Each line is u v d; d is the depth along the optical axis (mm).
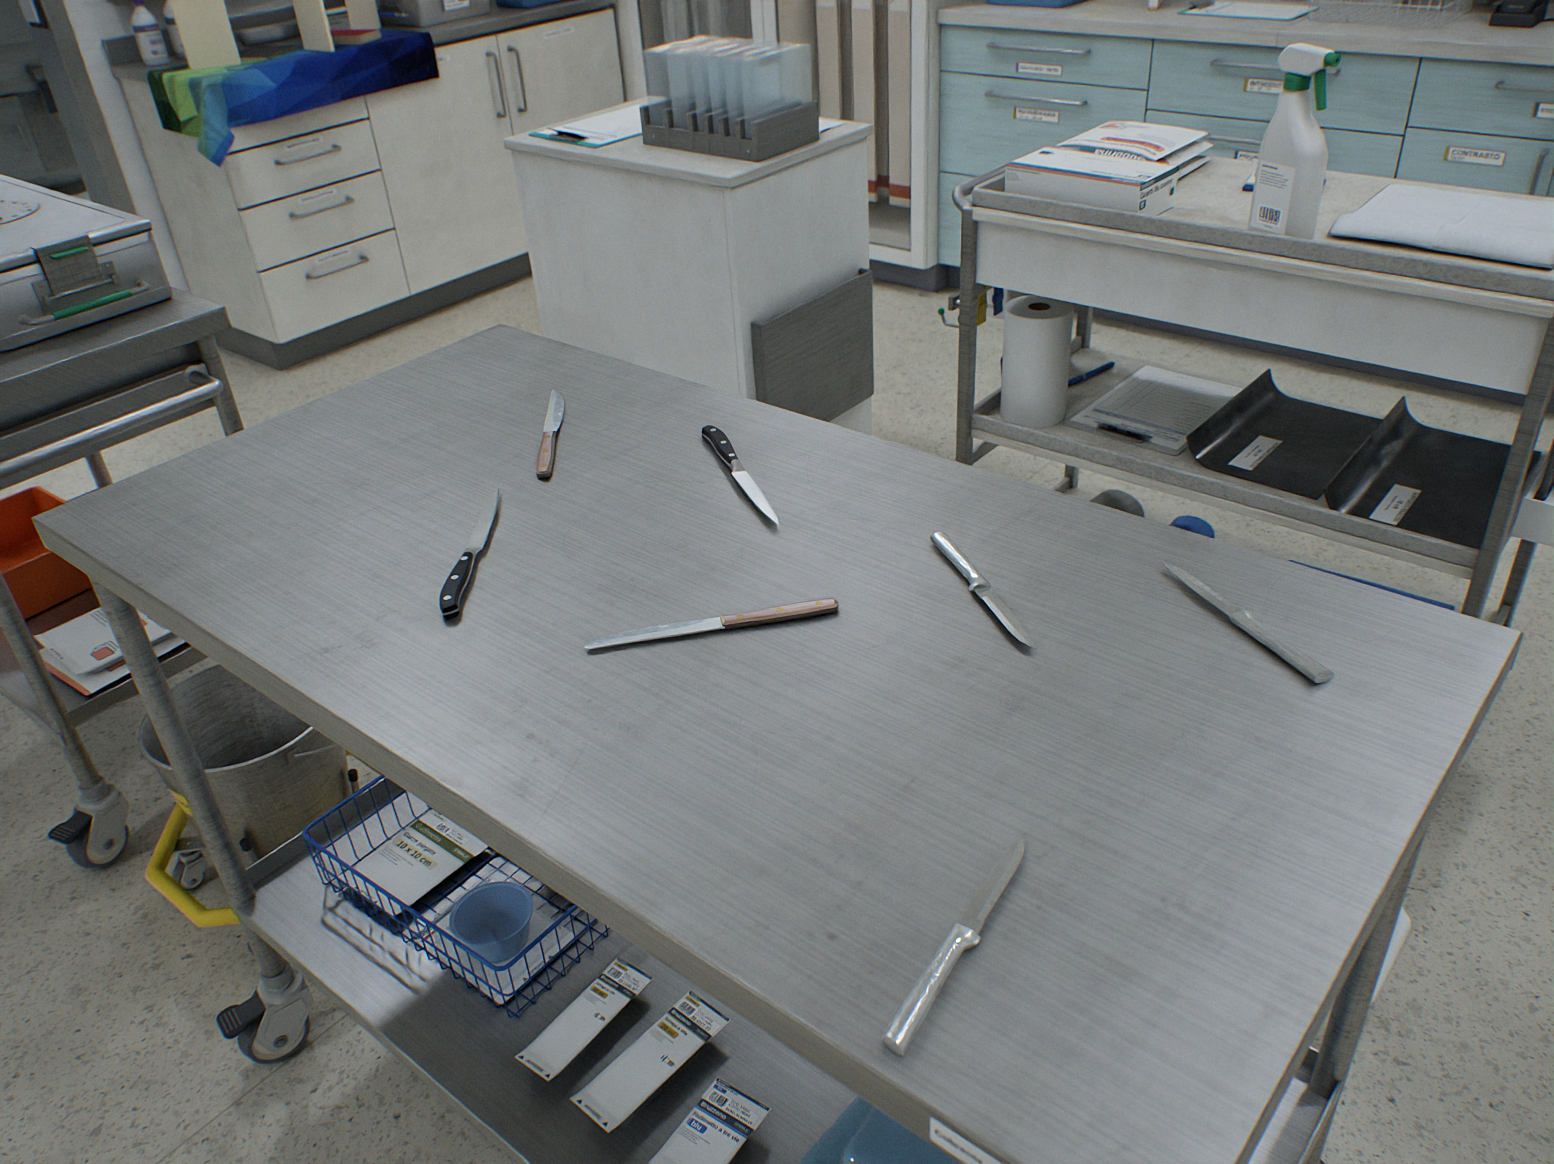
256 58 3683
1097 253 1932
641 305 2632
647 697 995
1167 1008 720
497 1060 1416
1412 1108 1623
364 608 1129
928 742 929
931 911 791
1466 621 1017
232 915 1879
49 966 1960
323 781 1926
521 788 912
